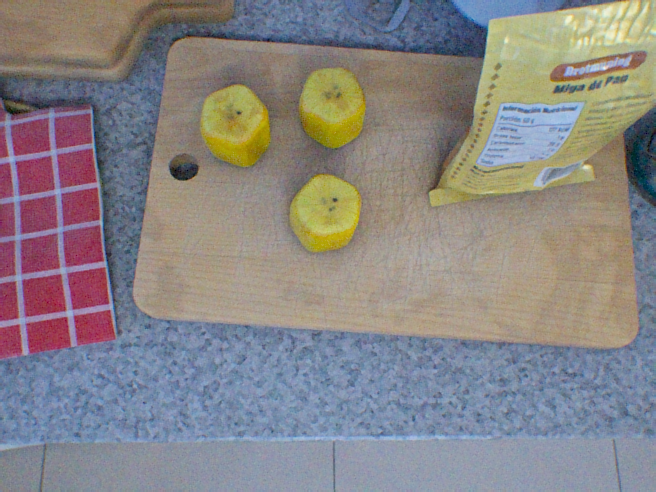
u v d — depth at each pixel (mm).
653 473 1260
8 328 396
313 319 402
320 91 394
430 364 414
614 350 421
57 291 404
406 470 1246
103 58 431
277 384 407
